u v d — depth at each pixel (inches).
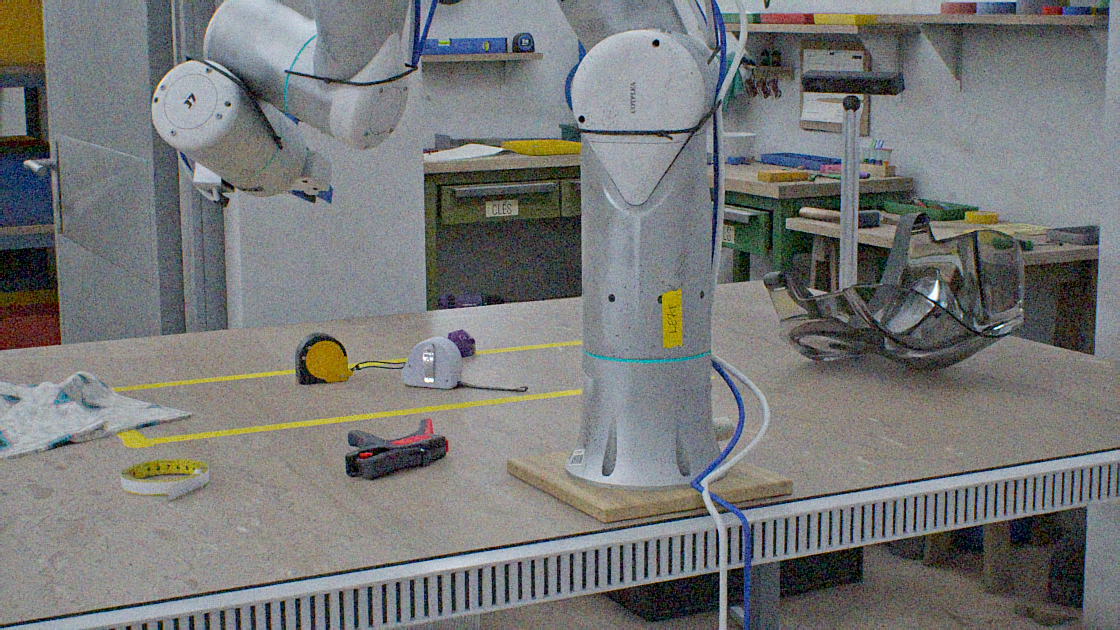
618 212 65.22
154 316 112.88
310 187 82.13
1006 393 84.42
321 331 101.80
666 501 64.93
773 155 210.78
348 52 71.34
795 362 92.04
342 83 71.80
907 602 159.10
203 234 108.38
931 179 191.09
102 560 60.17
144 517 65.18
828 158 204.55
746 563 63.57
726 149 213.04
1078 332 169.97
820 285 182.26
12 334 160.45
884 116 197.45
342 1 70.40
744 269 220.69
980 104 182.96
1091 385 86.00
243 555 60.61
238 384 87.82
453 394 85.20
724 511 65.61
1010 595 160.70
